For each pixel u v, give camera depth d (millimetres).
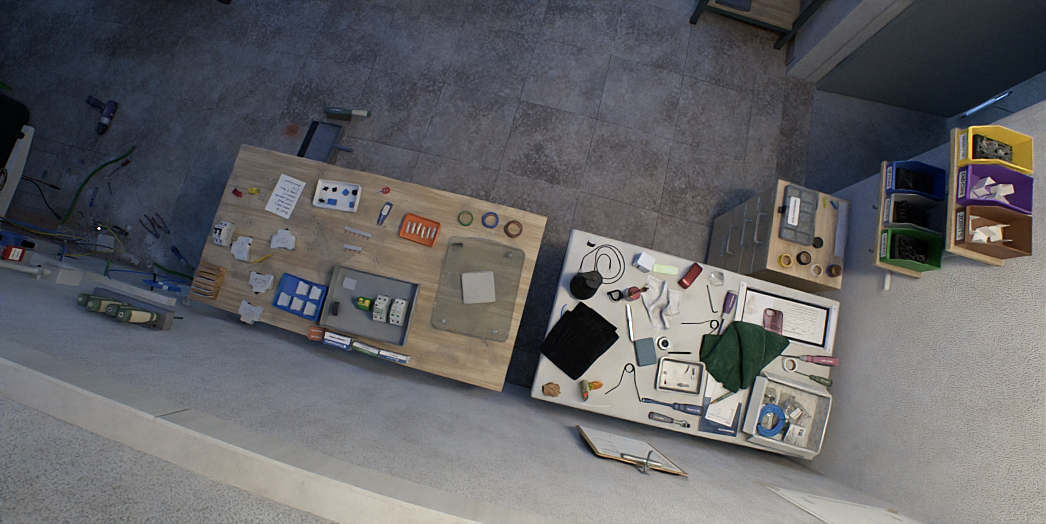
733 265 1963
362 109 2475
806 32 2369
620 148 2446
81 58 2537
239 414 638
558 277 2337
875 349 1407
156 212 2377
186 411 476
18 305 817
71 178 2409
